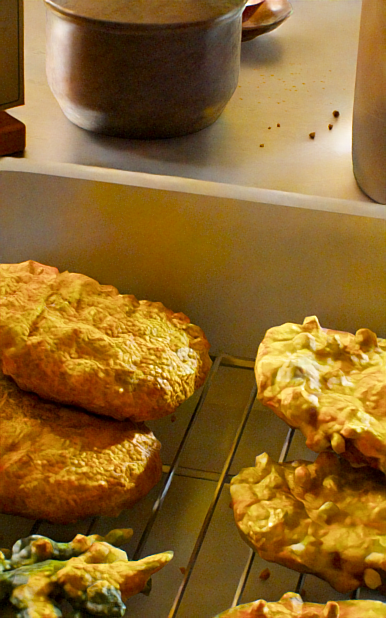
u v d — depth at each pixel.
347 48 1.029
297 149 0.900
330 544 0.539
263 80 0.980
